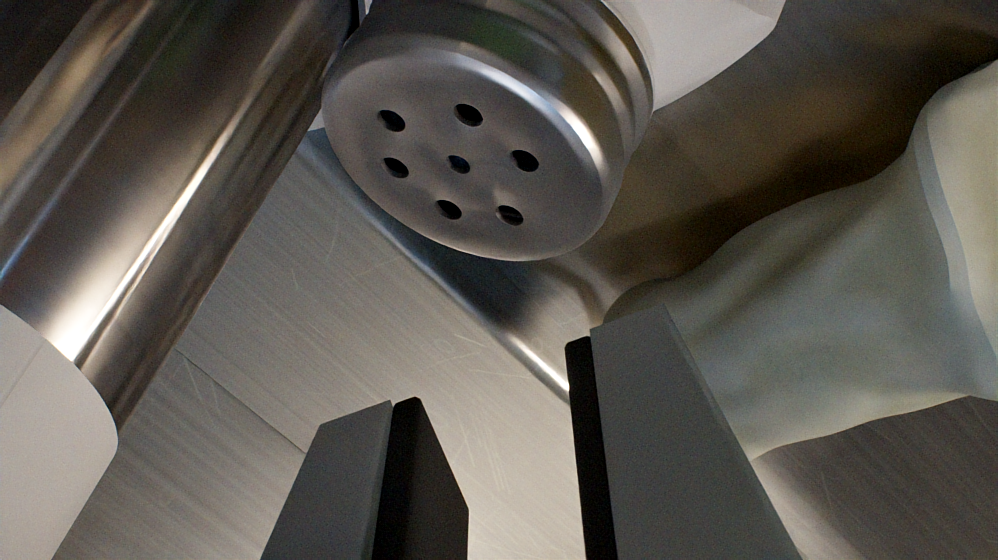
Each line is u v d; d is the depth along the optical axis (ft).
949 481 1.284
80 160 0.762
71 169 0.759
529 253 0.702
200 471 1.507
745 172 1.088
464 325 1.285
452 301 1.265
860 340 0.921
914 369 0.903
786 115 1.031
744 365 1.004
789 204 1.096
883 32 0.950
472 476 1.482
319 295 1.333
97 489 1.436
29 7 0.813
